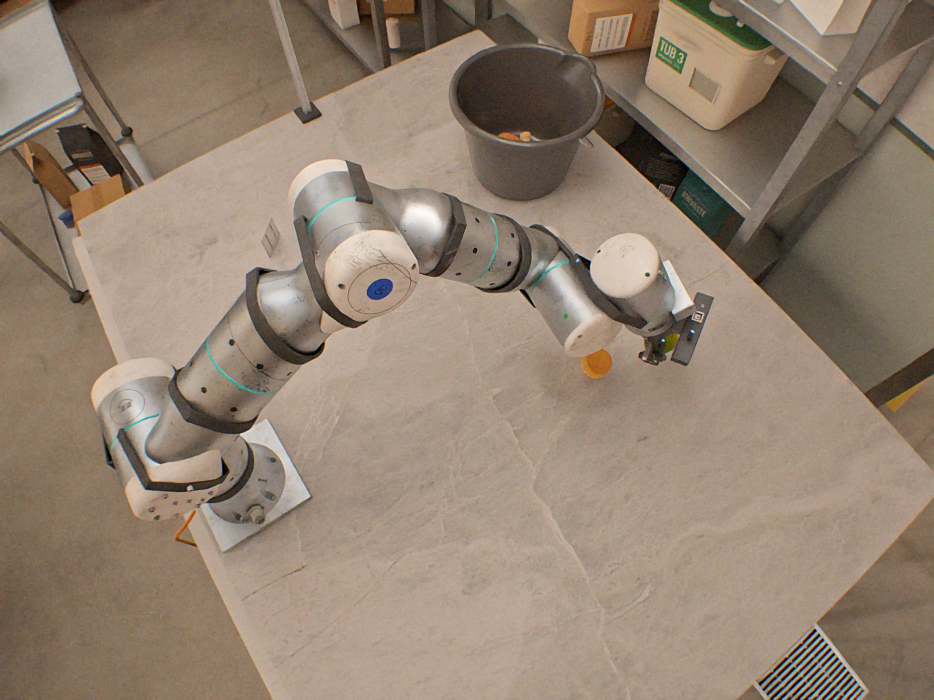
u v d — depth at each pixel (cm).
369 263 54.9
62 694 162.1
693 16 114.6
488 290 81.1
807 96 140.7
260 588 100.9
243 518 103.3
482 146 121.9
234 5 311.0
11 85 159.2
